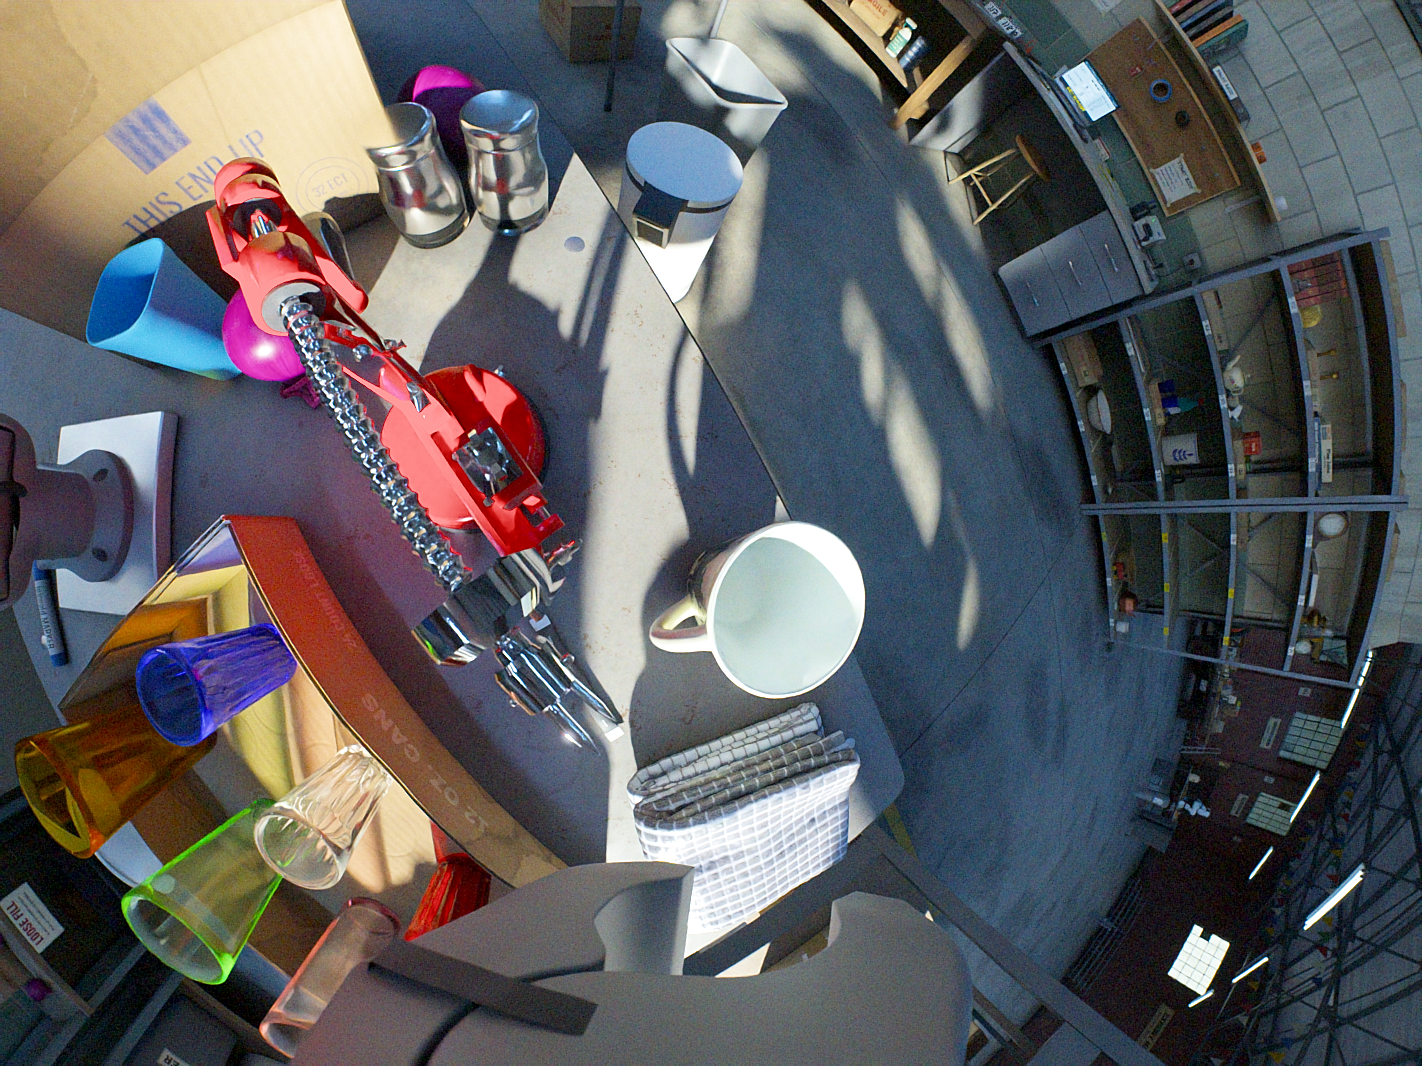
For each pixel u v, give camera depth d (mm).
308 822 171
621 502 252
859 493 1217
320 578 182
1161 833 3293
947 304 1392
